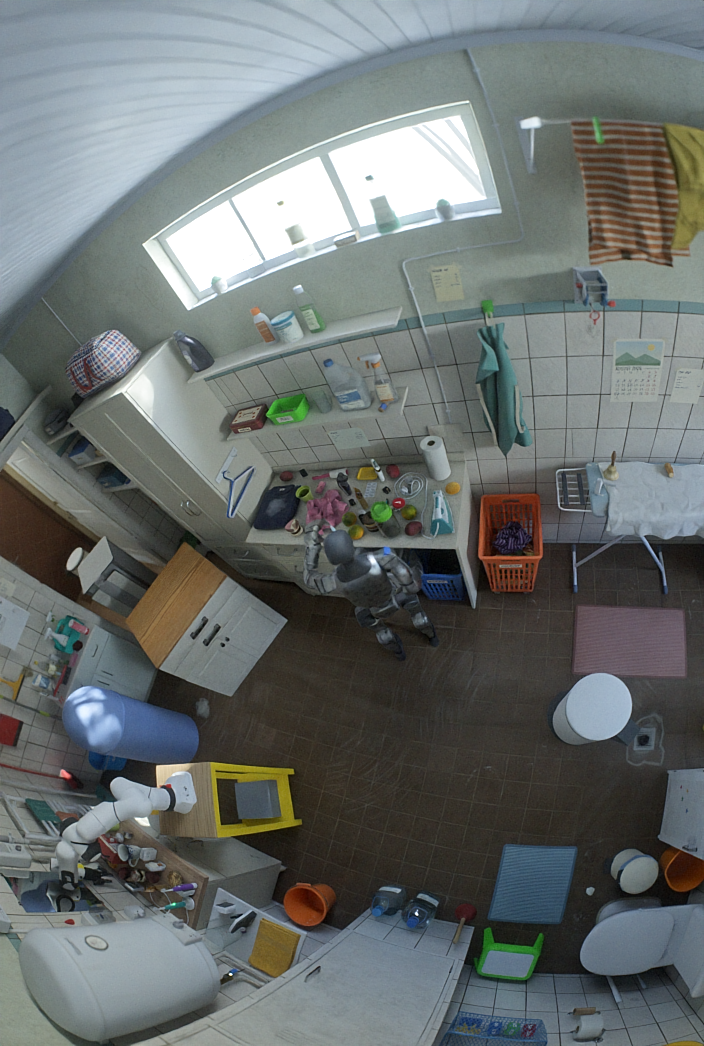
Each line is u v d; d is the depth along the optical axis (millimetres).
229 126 739
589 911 1084
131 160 604
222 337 1628
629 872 994
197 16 130
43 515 3811
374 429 1972
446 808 1760
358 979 753
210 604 2269
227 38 221
